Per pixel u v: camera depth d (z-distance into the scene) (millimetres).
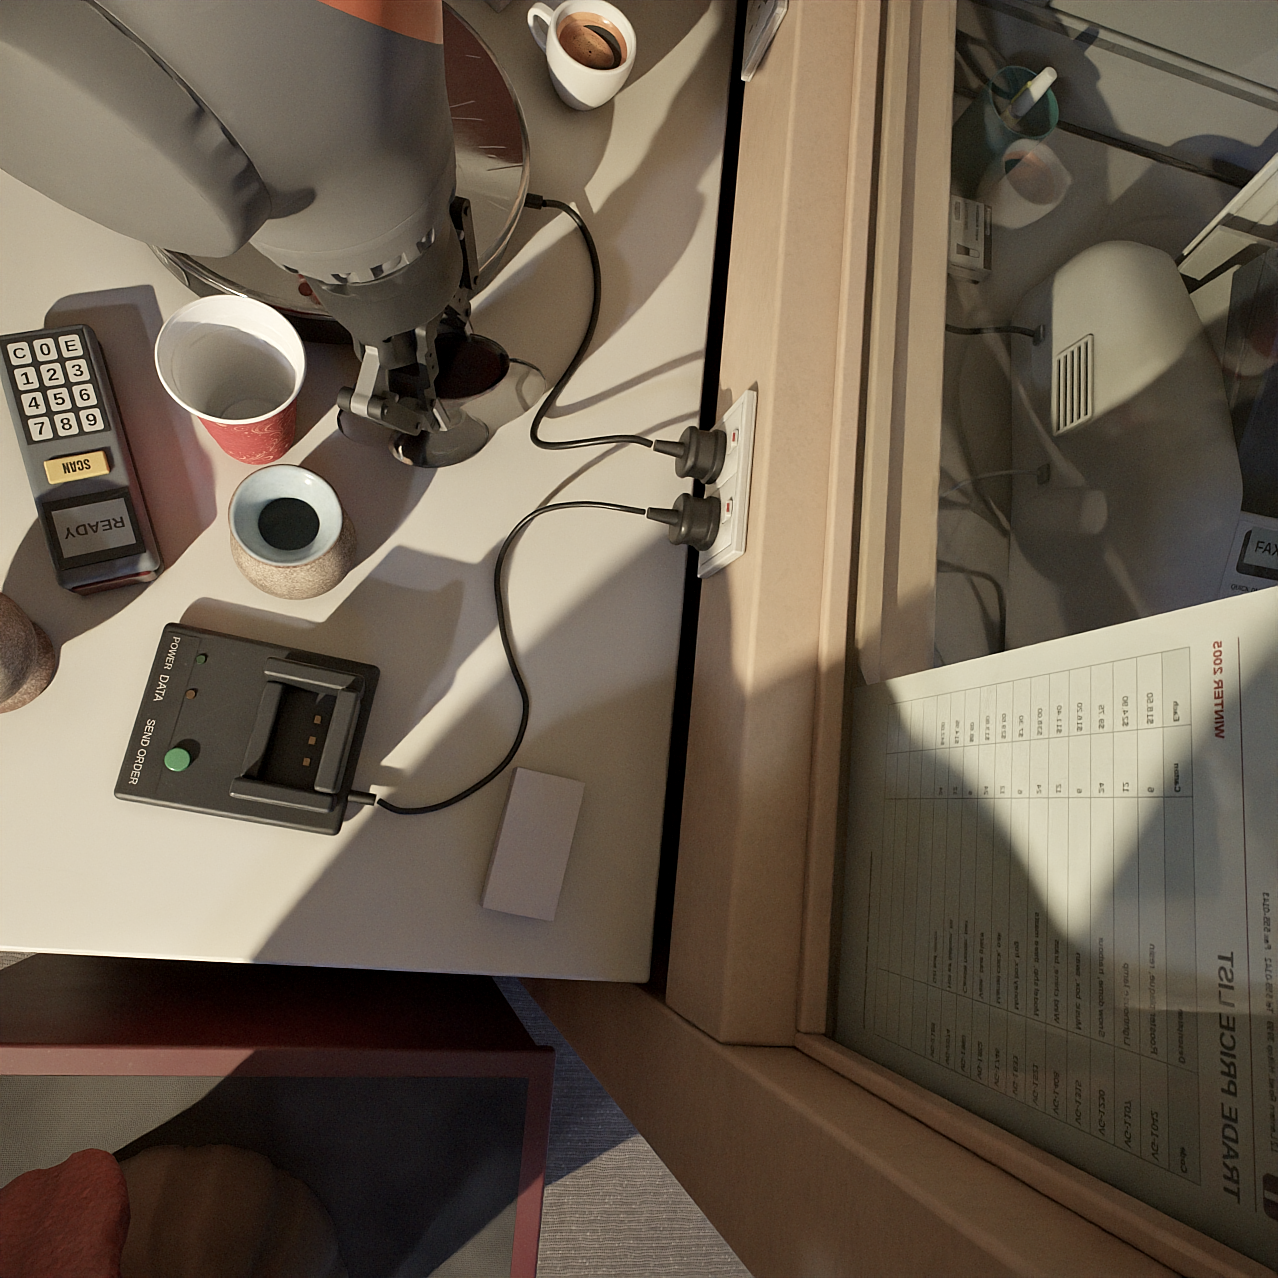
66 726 574
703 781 614
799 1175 410
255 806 581
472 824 631
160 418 619
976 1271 293
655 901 658
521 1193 786
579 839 649
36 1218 550
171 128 256
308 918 594
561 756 655
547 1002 981
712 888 569
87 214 293
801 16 658
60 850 563
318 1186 746
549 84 741
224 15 248
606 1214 1368
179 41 248
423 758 629
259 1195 695
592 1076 1395
